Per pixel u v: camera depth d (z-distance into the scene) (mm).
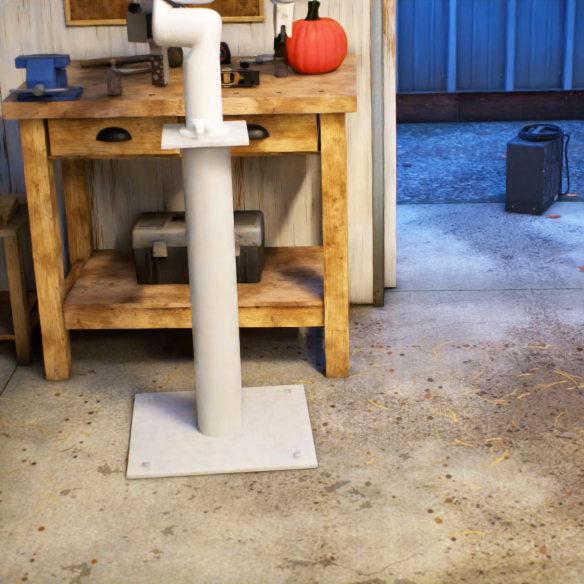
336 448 3545
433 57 6891
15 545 3128
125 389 3939
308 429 3627
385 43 4349
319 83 3780
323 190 3768
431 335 4263
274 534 3141
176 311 3942
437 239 5174
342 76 3865
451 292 4623
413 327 4331
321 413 3748
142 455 3511
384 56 4364
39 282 3901
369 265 4463
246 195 4392
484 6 6792
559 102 6936
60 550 3101
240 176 4370
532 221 5355
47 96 3653
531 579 2931
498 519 3176
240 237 4004
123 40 4225
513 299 4542
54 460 3527
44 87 3586
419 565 2997
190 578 2974
